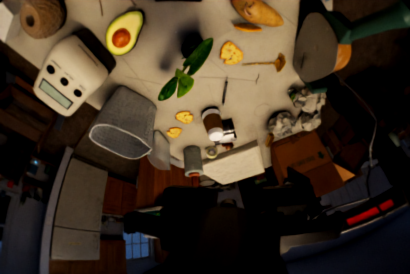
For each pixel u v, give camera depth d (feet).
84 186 5.480
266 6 0.522
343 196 6.562
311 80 0.819
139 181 5.110
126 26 0.571
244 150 2.099
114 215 6.745
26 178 3.810
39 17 0.245
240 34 0.789
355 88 3.154
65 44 0.409
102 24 0.568
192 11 0.633
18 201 3.018
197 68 0.676
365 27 0.244
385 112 2.144
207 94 1.255
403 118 1.654
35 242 2.988
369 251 2.815
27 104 2.137
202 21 0.698
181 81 0.705
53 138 4.327
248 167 2.774
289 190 0.267
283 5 0.573
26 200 3.454
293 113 1.605
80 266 4.006
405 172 0.312
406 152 3.906
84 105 3.476
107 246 6.021
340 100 0.842
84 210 4.972
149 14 0.605
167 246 0.289
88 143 5.124
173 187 0.329
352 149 5.944
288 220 0.226
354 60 2.708
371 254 2.526
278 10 0.611
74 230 4.075
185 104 1.328
